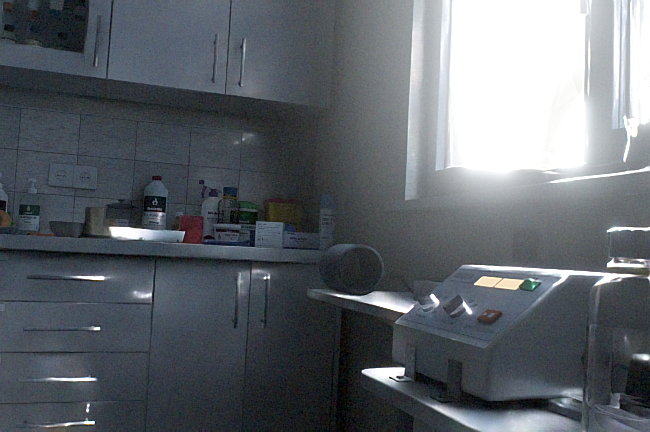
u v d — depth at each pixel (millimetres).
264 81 2225
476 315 839
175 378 1883
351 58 2281
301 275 2028
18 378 1738
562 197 1140
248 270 1969
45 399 1760
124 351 1837
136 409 1842
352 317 2110
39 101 2252
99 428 1805
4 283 1735
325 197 2087
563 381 779
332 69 2466
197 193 2426
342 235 2246
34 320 1757
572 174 1263
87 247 1774
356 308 1323
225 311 1941
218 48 2173
